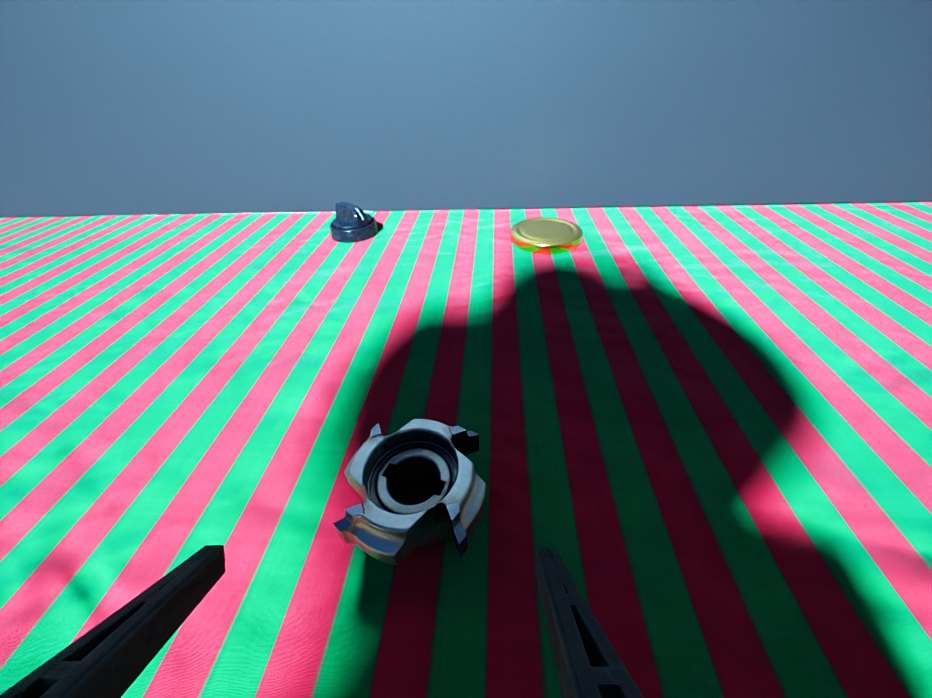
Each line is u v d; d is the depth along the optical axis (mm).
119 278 335
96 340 262
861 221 368
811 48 327
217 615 130
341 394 212
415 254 350
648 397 201
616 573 136
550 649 119
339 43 346
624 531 147
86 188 452
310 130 395
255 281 321
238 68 364
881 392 197
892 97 345
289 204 448
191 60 362
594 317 260
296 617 129
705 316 256
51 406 213
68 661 62
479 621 126
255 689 115
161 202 457
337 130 393
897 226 356
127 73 373
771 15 315
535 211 425
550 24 328
